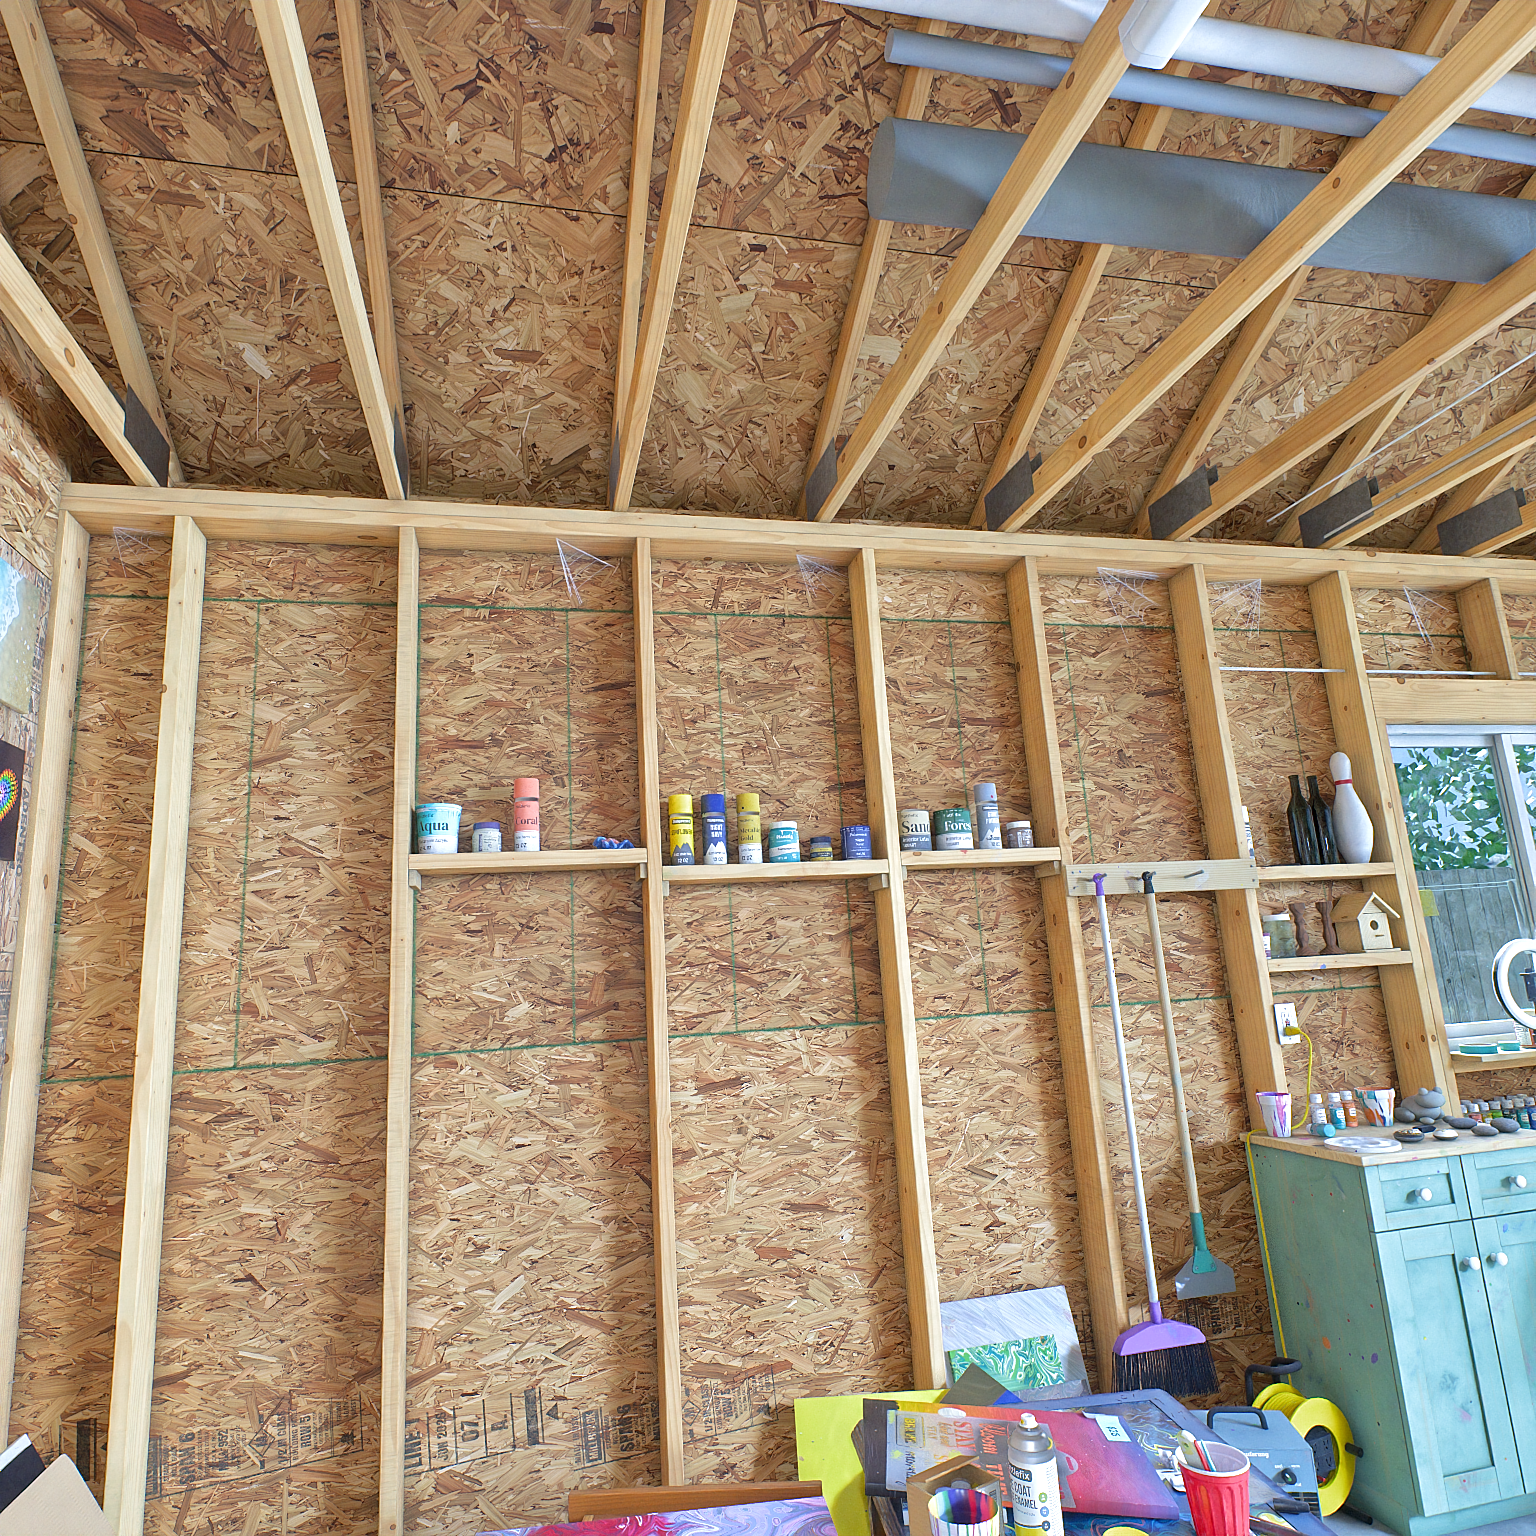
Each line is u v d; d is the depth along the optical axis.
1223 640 3.380
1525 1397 2.398
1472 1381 2.384
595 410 2.819
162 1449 2.226
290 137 1.542
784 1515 1.437
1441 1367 2.373
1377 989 3.218
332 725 2.650
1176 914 3.109
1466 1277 2.432
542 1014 2.613
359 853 2.595
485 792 2.704
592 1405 2.441
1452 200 2.067
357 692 2.684
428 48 2.105
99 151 2.163
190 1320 2.290
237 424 2.688
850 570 3.081
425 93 2.166
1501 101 1.718
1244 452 3.301
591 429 2.863
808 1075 2.737
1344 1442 2.428
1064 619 3.252
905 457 3.107
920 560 3.097
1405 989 3.133
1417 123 1.668
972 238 1.943
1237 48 1.591
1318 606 3.464
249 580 2.683
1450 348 2.277
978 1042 2.870
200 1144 2.371
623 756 2.814
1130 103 2.403
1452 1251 2.439
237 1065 2.425
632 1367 2.479
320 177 1.620
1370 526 3.227
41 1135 2.302
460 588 2.811
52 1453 2.180
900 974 2.715
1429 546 3.694
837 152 2.388
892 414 2.411
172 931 2.395
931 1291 2.550
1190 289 2.810
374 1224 2.418
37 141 2.126
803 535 2.941
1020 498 2.998
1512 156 1.841
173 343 2.496
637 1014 2.668
